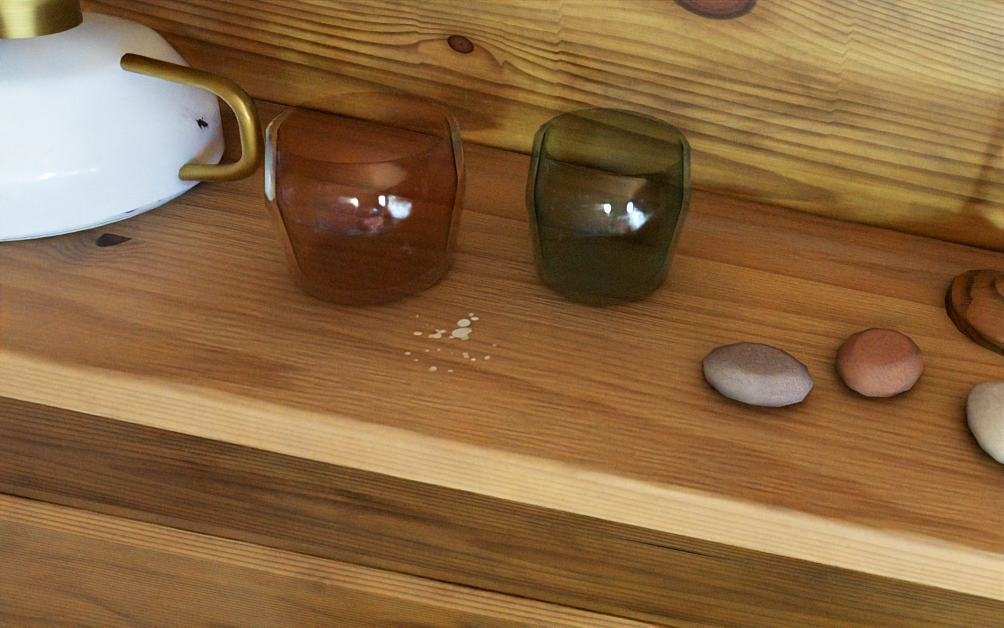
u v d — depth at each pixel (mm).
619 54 417
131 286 296
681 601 602
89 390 262
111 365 262
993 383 314
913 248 428
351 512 591
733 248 395
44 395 265
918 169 430
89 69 314
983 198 435
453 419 268
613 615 631
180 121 341
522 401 281
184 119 344
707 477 266
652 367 309
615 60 418
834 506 265
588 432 274
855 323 358
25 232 303
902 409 313
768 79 416
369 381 276
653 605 607
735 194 447
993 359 353
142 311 286
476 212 382
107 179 315
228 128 408
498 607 630
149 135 327
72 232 316
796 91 417
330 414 261
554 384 291
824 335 346
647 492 260
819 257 403
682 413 290
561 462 261
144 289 296
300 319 297
